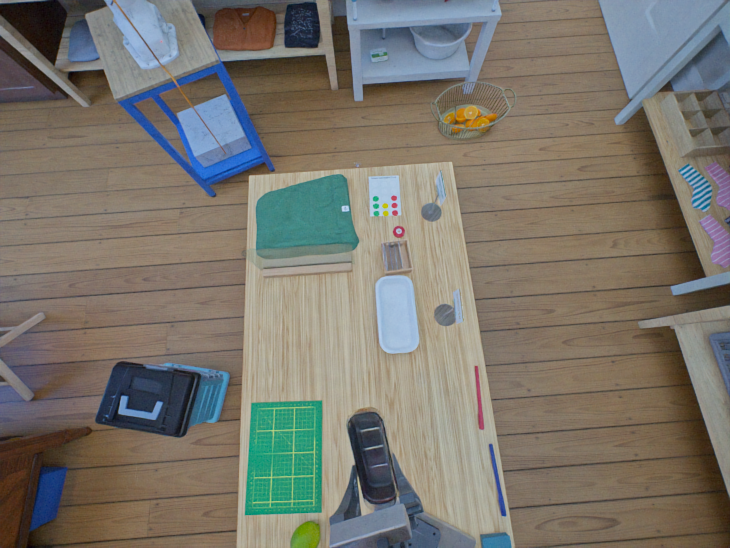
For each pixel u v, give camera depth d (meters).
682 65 1.564
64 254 1.758
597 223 1.777
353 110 1.998
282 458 0.796
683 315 1.386
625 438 1.486
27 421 1.531
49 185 1.876
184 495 1.441
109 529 1.408
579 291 1.675
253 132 1.565
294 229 0.938
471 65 1.856
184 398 1.232
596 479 1.442
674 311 1.642
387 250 0.940
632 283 1.684
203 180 1.707
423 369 0.853
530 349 1.598
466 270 0.925
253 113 1.999
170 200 1.841
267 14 1.885
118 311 1.670
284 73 2.082
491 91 2.027
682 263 1.710
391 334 0.875
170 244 1.768
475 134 1.941
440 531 0.739
